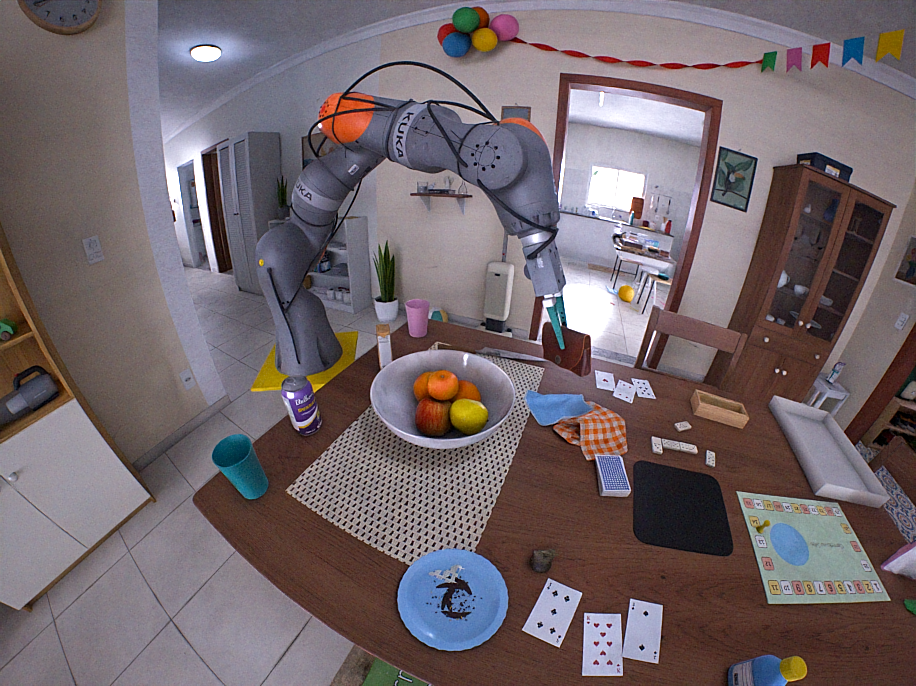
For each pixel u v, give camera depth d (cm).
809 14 54.0
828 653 15.0
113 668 33.0
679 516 43.0
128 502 78.7
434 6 146.0
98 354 81.3
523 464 55.7
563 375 82.8
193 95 220.1
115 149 65.6
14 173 33.4
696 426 64.2
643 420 66.8
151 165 83.6
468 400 56.4
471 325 277.9
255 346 225.9
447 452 57.5
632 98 285.4
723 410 63.5
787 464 49.4
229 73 198.4
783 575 28.0
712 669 20.0
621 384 79.5
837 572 24.3
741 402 72.4
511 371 83.2
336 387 72.5
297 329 81.5
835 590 22.0
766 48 87.7
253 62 191.2
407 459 55.1
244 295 328.9
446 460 55.9
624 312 337.1
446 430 57.9
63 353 65.4
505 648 27.3
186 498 100.7
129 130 67.6
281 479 47.3
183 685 39.7
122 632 43.6
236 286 359.8
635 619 28.8
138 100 64.9
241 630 62.3
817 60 59.6
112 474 72.8
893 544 23.1
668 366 220.8
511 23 133.4
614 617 29.7
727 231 159.0
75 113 44.8
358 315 286.4
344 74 203.4
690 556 35.9
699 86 122.4
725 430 62.2
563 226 541.5
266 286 71.7
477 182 40.2
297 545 37.1
